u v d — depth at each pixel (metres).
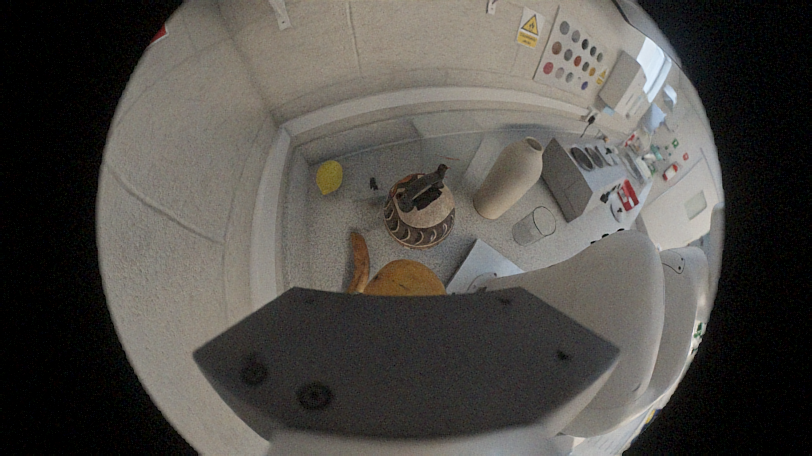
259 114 0.236
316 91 0.292
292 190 0.345
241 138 0.189
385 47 0.247
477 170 0.463
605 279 0.059
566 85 0.352
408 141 0.511
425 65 0.308
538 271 0.159
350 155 0.491
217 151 0.134
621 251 0.054
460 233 0.386
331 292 0.074
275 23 0.107
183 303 0.053
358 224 0.397
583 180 0.300
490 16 0.181
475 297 0.072
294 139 0.383
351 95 0.336
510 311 0.055
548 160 0.405
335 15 0.148
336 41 0.203
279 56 0.176
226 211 0.155
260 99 0.231
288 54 0.183
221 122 0.133
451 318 0.056
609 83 0.256
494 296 0.070
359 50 0.238
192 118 0.072
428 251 0.370
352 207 0.416
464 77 0.353
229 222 0.158
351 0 0.128
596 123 0.571
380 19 0.183
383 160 0.478
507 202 0.313
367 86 0.328
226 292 0.123
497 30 0.216
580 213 0.333
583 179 0.299
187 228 0.083
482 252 0.349
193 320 0.058
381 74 0.308
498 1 0.137
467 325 0.051
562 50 0.220
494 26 0.206
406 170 0.461
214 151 0.128
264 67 0.178
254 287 0.168
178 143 0.059
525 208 0.413
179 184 0.071
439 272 0.351
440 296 0.075
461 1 0.153
